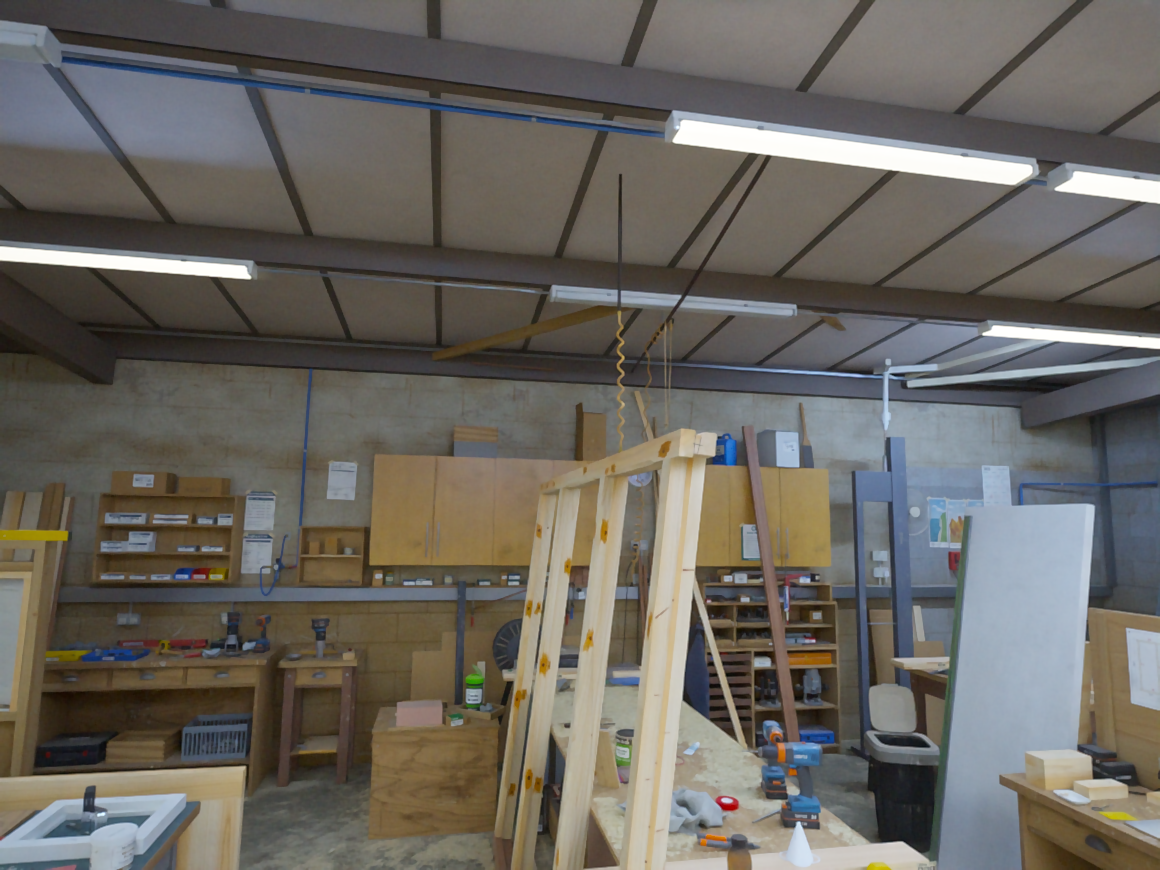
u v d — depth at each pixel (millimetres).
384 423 5651
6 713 3515
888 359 6022
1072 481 6861
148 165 3274
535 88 2533
